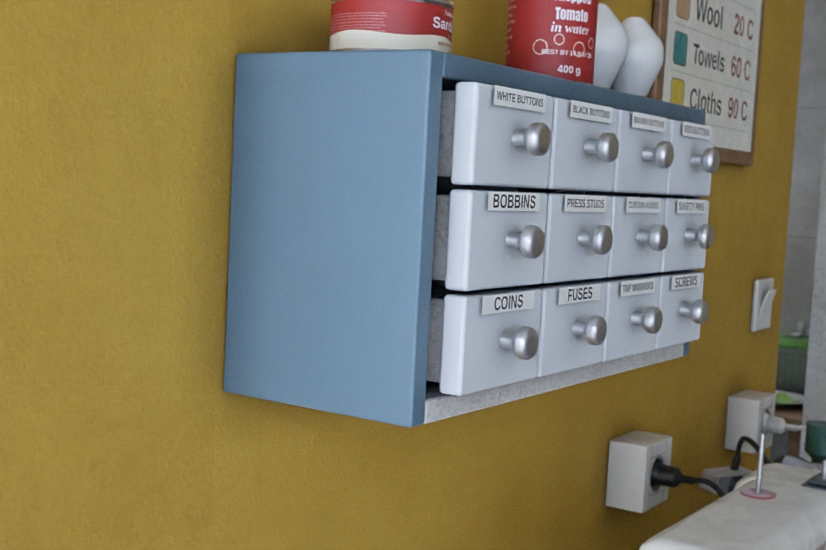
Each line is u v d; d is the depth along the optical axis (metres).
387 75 0.730
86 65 0.696
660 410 1.517
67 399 0.707
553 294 0.835
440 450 1.071
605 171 0.889
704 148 1.060
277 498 0.882
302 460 0.903
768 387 1.904
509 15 0.956
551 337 0.839
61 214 0.691
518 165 0.776
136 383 0.752
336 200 0.756
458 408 0.776
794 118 1.890
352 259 0.751
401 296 0.731
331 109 0.755
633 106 0.968
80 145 0.698
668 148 0.931
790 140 1.883
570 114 0.827
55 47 0.677
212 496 0.822
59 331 0.697
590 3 0.938
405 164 0.725
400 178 0.727
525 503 1.222
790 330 3.685
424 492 1.055
